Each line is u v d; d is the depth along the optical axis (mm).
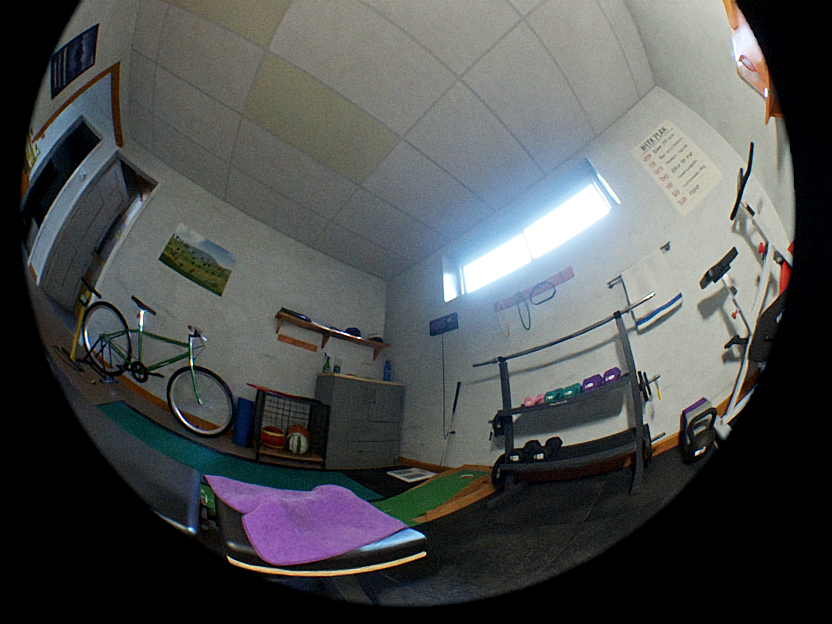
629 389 658
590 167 1688
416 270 2898
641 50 936
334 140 1757
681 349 502
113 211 1492
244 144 1746
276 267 2351
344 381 1717
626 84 1186
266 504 102
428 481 874
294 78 1383
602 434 609
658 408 427
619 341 876
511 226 2270
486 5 1029
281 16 1051
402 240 2625
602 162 1466
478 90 1446
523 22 1070
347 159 1885
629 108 1320
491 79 1381
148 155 1647
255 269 2165
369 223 2437
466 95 1479
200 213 1972
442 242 2635
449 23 1139
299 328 2153
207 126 1575
